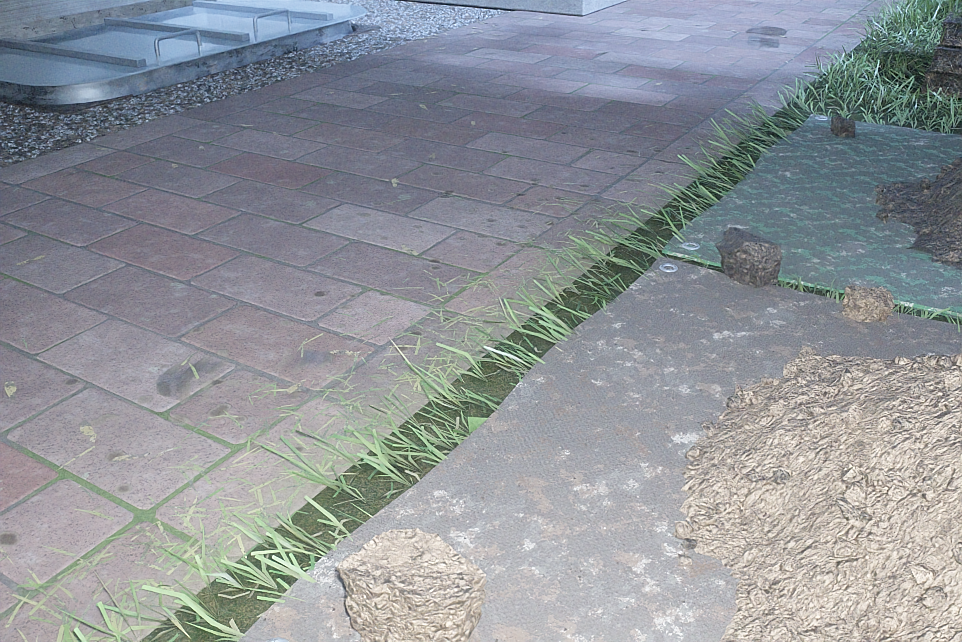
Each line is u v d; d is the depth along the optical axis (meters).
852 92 1.708
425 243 1.134
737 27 2.384
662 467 0.718
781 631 0.544
